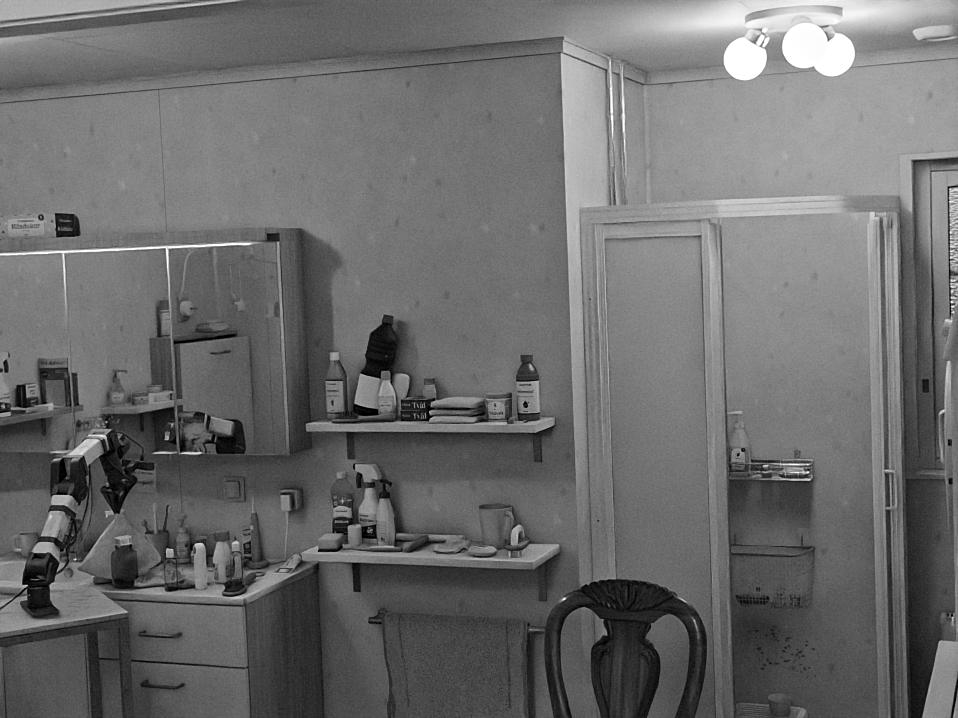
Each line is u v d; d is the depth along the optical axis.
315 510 4.750
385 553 4.419
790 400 5.165
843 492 5.125
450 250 4.508
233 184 4.762
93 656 4.405
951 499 3.509
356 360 4.654
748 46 4.102
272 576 4.579
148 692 4.449
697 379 4.412
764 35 4.103
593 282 4.496
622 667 3.706
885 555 4.680
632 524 4.522
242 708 4.335
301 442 4.665
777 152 5.113
